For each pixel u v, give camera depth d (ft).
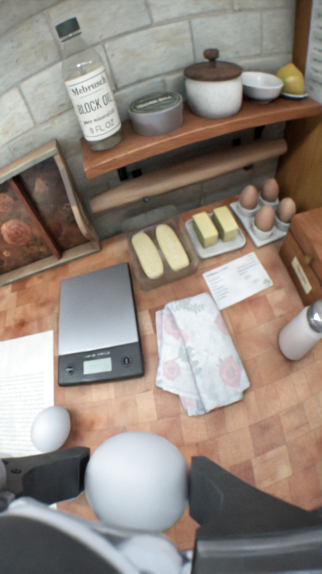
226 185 1.474
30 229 1.658
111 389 1.179
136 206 1.621
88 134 0.972
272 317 0.980
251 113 0.774
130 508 0.272
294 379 0.773
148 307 1.350
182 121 0.909
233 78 0.674
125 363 1.164
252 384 0.876
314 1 0.401
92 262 1.720
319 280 0.749
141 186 1.295
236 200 1.465
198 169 1.189
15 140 1.203
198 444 0.853
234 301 1.130
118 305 1.354
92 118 0.891
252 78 0.828
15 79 0.944
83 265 1.740
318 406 0.642
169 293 1.338
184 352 1.048
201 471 0.264
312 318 0.626
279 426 0.709
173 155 1.318
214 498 0.202
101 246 1.769
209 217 1.473
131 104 0.978
